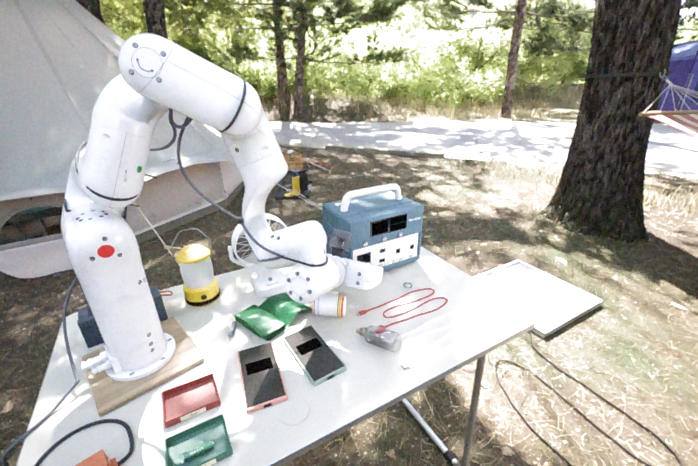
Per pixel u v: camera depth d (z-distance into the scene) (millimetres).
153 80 460
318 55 10279
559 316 1840
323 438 551
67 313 1956
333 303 793
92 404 606
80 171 532
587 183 2783
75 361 699
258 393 611
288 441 541
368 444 1244
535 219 3153
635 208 2701
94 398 604
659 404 1382
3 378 1536
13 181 2224
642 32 2344
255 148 566
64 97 2593
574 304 1934
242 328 785
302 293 624
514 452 1212
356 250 914
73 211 590
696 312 1908
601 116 2605
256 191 591
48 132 2445
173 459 515
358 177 4522
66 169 2380
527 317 811
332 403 603
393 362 688
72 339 758
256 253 648
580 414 1345
